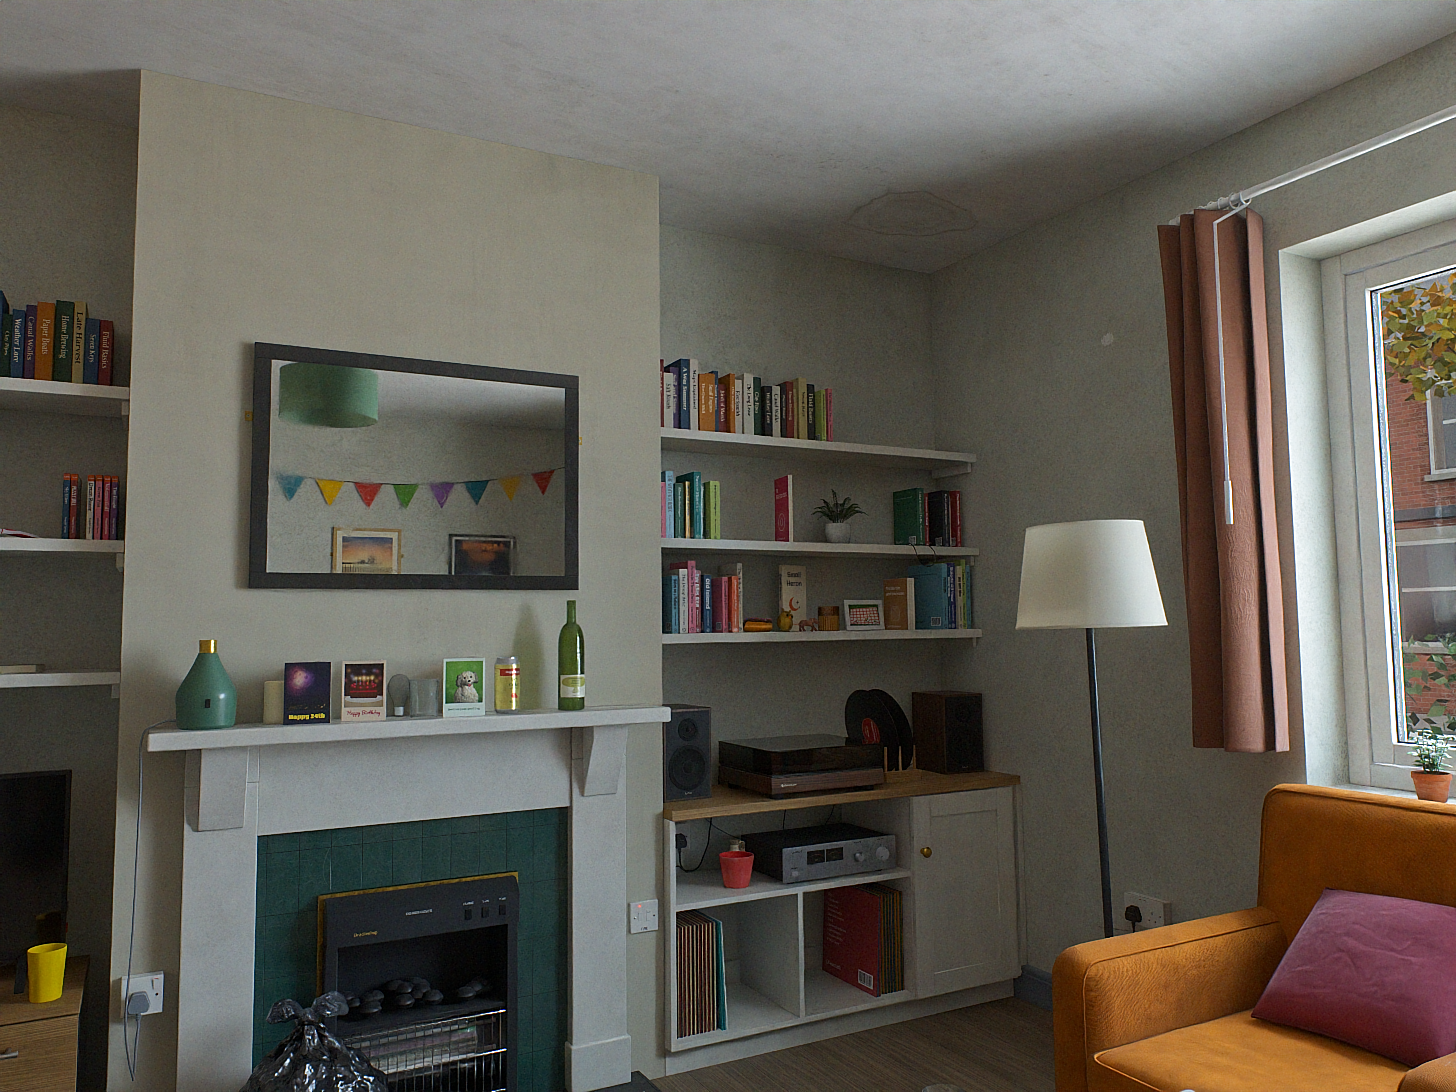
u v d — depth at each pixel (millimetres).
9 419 2732
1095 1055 2147
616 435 3136
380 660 2646
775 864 3324
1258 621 2735
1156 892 3190
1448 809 2273
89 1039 2713
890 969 3449
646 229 3234
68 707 2745
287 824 2597
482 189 2999
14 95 2736
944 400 4120
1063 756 3531
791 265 3909
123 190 2895
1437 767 2550
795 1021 3224
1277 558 2790
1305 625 2828
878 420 4044
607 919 2953
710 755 3307
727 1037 3114
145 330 2572
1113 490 3376
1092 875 3408
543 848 2923
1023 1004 3597
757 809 3200
